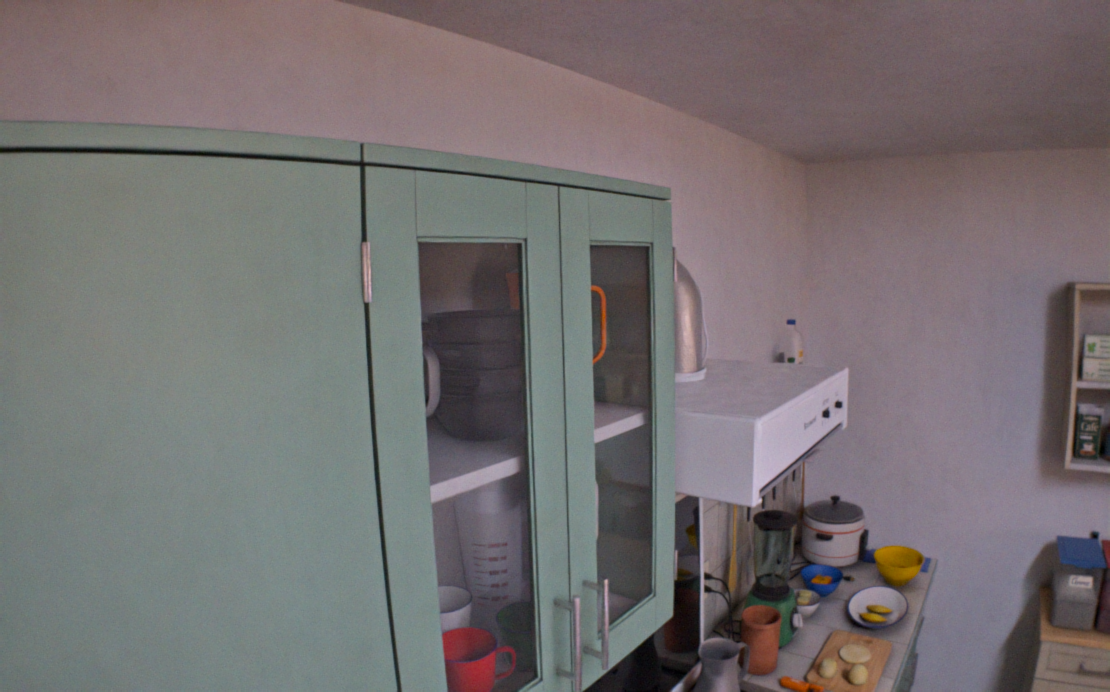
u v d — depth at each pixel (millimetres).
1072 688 1563
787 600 1796
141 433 418
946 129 1711
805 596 1960
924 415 2244
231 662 470
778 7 942
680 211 1666
